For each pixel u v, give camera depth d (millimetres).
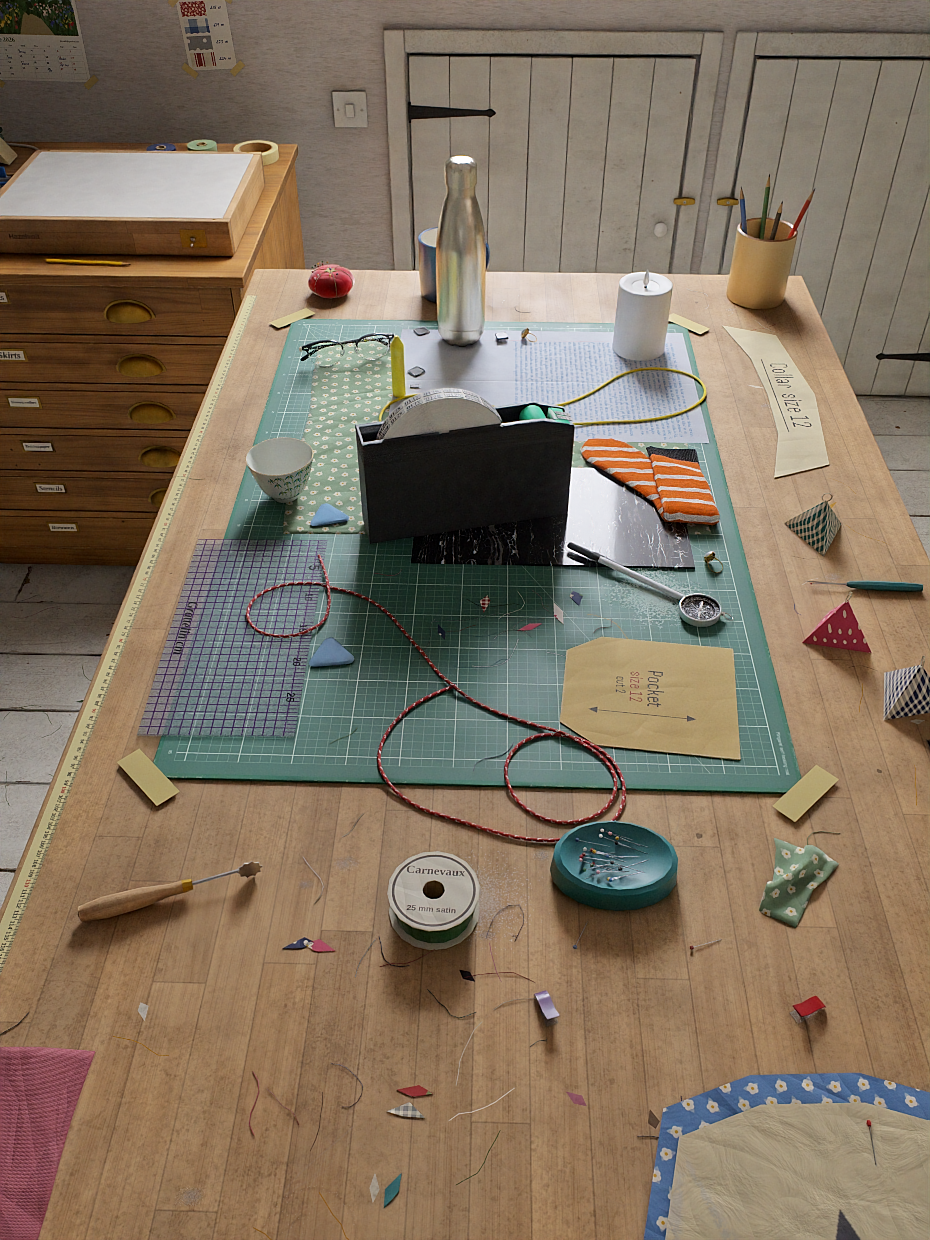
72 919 891
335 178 2882
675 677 1089
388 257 3024
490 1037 816
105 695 1077
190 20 2635
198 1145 758
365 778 996
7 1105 778
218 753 1018
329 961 862
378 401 1480
